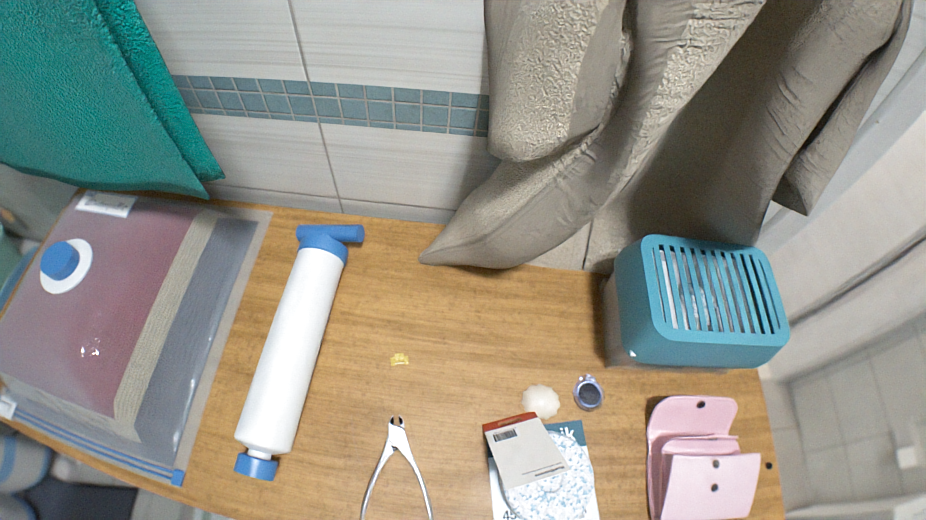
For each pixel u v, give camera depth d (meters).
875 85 0.188
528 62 0.276
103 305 0.347
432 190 0.524
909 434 0.663
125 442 0.342
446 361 0.440
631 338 0.362
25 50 0.219
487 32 0.332
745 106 0.314
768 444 0.356
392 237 0.547
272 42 0.370
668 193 0.467
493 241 0.401
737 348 0.324
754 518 0.306
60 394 0.318
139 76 0.254
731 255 0.414
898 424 0.712
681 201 0.461
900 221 0.811
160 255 0.412
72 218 0.402
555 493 0.326
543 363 0.438
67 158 0.304
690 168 0.418
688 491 0.307
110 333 0.341
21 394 0.346
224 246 0.499
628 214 0.487
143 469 0.340
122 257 0.381
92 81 0.242
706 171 0.394
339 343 0.451
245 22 0.355
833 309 1.023
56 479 0.571
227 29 0.362
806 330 1.123
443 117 0.422
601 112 0.281
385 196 0.547
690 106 0.349
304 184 0.548
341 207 0.582
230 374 0.421
